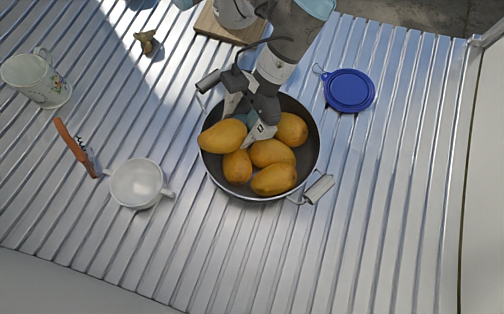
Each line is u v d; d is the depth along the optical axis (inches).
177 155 26.66
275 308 22.13
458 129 27.54
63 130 23.12
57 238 24.06
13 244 23.96
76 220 24.85
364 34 32.31
